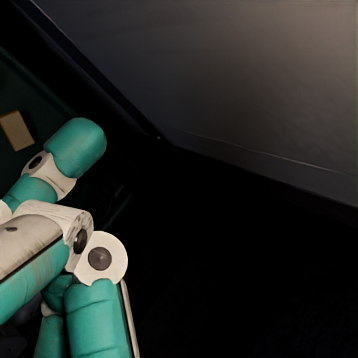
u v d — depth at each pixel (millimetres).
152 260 1699
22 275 75
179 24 296
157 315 1783
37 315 610
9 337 537
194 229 548
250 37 250
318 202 415
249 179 511
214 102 378
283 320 2166
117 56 453
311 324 2057
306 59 232
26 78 535
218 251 1880
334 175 342
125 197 644
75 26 461
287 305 2204
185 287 1828
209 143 506
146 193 601
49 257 83
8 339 537
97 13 384
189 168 1683
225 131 426
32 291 78
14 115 541
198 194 1740
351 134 268
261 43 248
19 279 74
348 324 1943
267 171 449
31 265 78
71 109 562
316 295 2134
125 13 342
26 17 574
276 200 1998
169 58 361
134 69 452
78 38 493
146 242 1661
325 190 384
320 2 189
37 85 534
